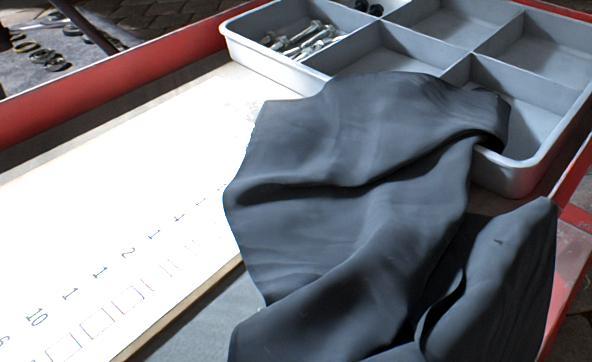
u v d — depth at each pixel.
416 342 0.251
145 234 0.358
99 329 0.299
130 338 0.294
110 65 0.492
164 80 0.538
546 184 0.415
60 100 0.464
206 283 0.326
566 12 0.611
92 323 0.302
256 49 0.515
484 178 0.400
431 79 0.468
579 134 0.472
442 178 0.382
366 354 0.283
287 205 0.382
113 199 0.386
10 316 0.304
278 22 0.622
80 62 1.387
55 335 0.295
